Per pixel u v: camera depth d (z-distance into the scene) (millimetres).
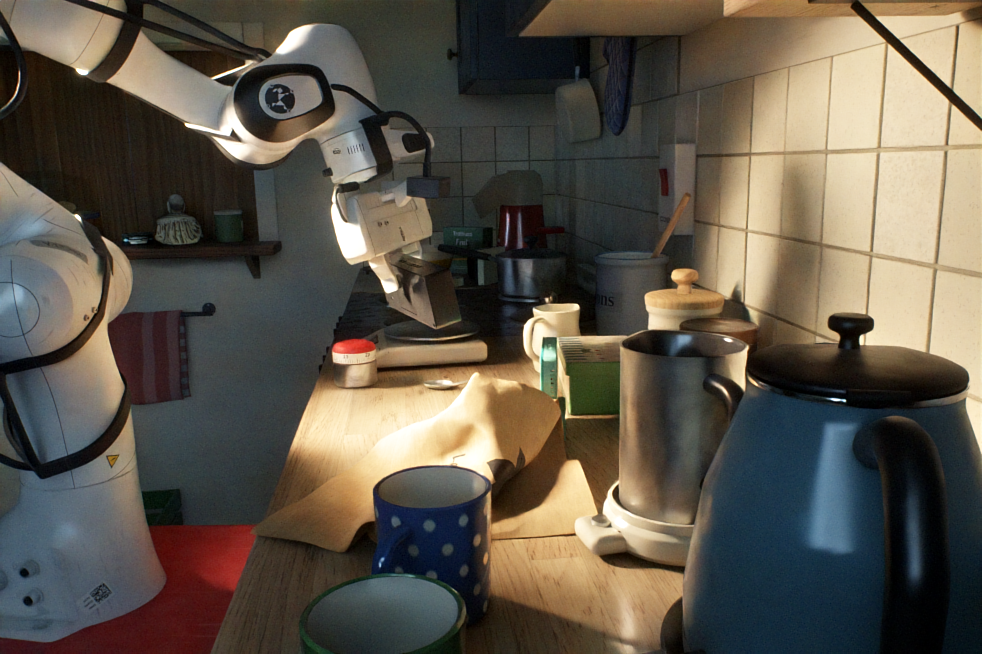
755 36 1117
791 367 436
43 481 820
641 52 1610
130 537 868
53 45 852
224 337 2544
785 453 425
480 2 1994
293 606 595
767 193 1082
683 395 618
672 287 1484
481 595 563
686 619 486
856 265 876
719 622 446
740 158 1161
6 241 828
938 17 742
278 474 2649
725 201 1221
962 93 702
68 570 821
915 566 326
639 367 632
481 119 2501
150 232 2471
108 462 841
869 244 850
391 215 1016
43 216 835
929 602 324
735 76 1187
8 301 711
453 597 424
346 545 684
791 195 1015
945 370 425
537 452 808
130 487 869
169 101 987
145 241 2418
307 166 2471
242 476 2637
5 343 724
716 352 692
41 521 828
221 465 2622
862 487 403
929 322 760
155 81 974
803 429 421
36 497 825
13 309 712
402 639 452
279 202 2483
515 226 2238
